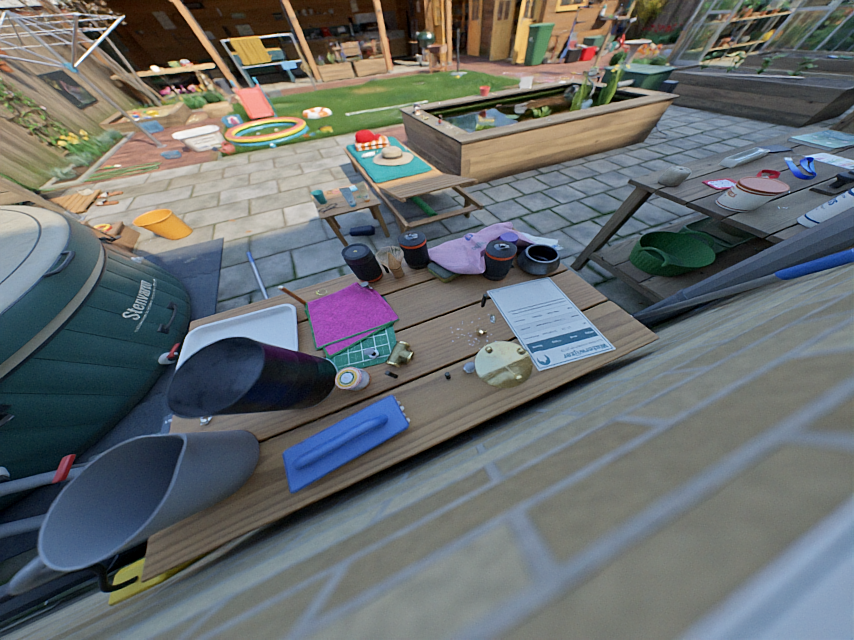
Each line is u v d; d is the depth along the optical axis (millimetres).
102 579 311
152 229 1971
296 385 324
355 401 405
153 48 7765
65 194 2931
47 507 943
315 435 346
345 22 8802
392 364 416
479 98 2866
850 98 2741
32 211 1207
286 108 4918
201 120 4969
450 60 7783
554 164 2636
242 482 331
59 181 3169
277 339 491
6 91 3164
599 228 1880
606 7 6681
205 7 7489
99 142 3848
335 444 306
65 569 207
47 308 883
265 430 383
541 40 6261
